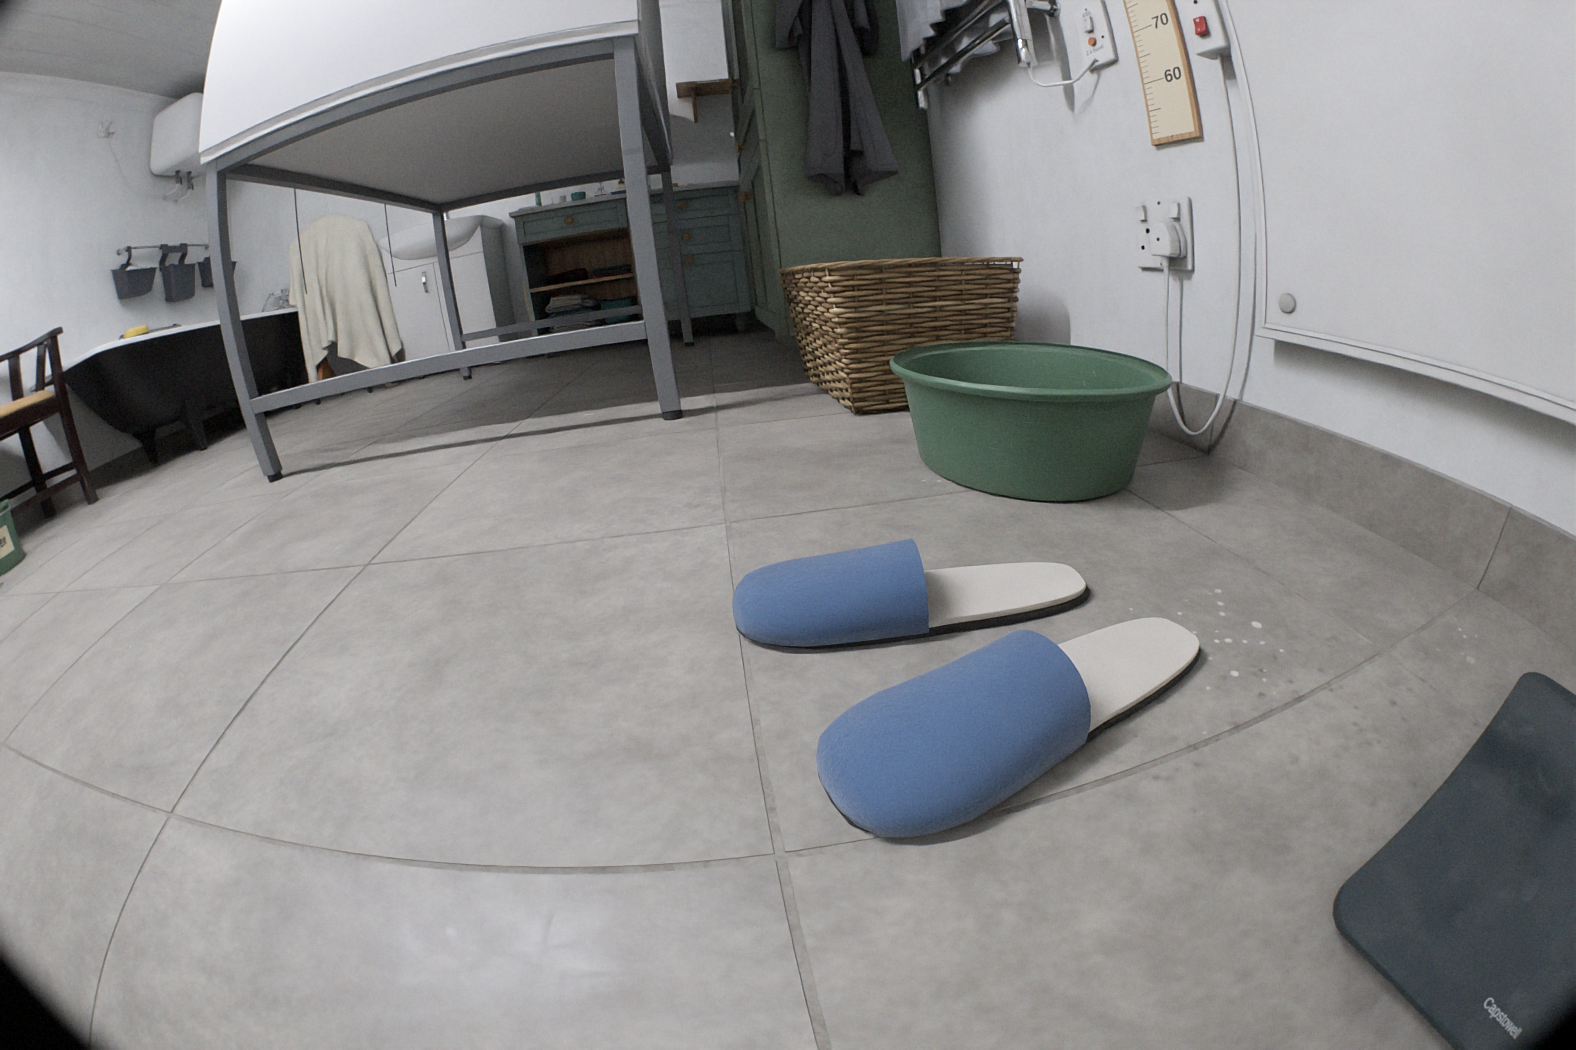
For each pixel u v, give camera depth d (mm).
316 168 1018
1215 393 679
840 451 843
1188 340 714
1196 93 524
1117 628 369
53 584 499
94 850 115
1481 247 245
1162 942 156
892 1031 139
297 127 711
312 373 2299
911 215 1444
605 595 501
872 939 188
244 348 894
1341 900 126
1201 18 404
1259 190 474
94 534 764
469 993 143
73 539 740
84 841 116
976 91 1053
